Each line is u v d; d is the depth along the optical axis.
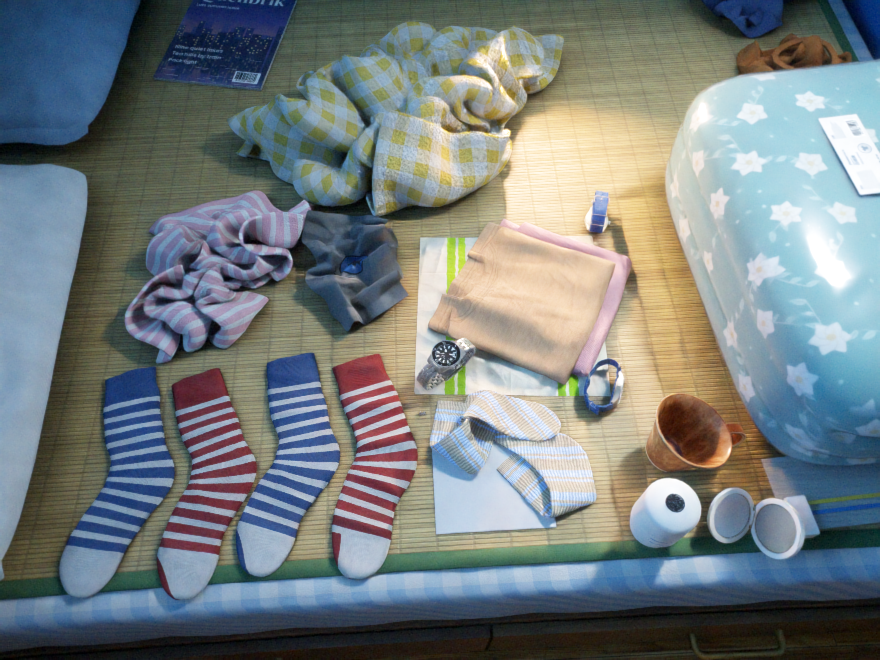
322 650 1.039
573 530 0.867
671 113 1.228
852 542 0.853
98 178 1.178
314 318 1.030
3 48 1.178
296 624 0.949
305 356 0.987
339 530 0.865
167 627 0.885
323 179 1.080
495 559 0.850
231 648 1.014
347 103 1.121
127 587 0.844
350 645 1.013
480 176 1.106
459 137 1.107
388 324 1.022
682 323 1.013
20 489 0.844
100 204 1.149
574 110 1.237
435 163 1.079
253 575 0.847
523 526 0.869
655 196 1.134
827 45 1.219
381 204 1.084
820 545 0.852
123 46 1.275
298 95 1.271
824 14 1.348
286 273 1.041
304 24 1.371
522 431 0.922
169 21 1.382
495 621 1.004
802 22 1.340
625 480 0.897
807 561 0.851
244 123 1.147
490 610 0.916
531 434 0.919
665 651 1.255
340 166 1.158
